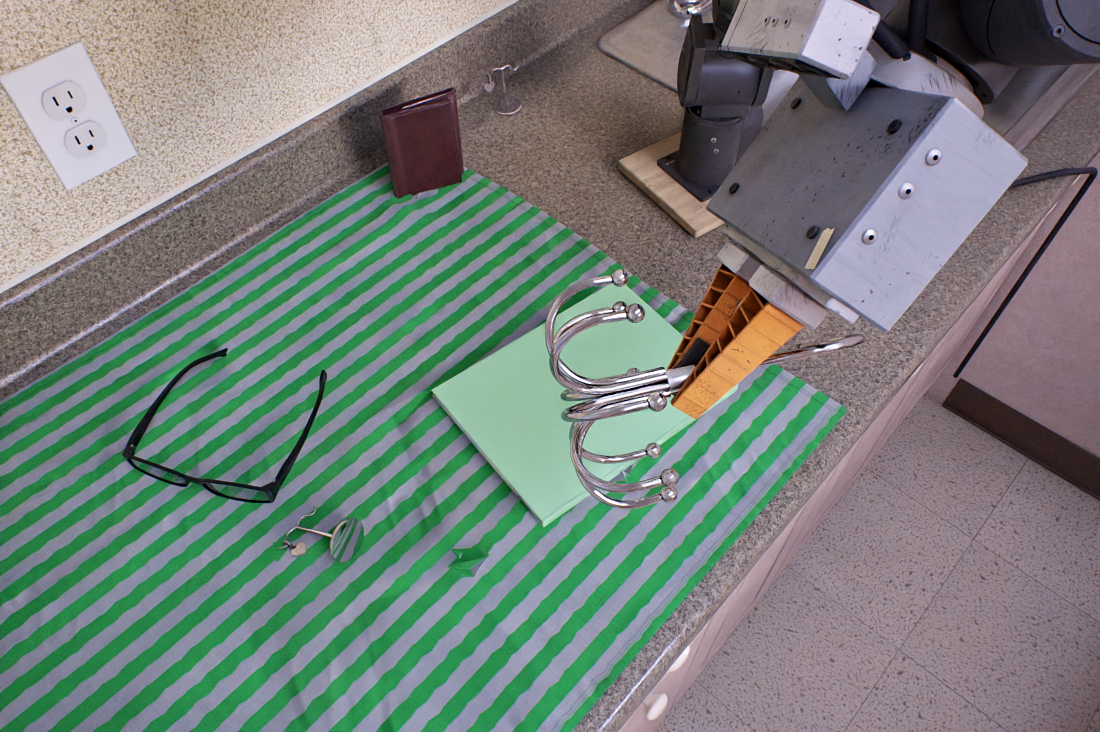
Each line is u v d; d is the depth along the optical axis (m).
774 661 1.539
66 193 0.747
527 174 0.960
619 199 0.934
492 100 1.043
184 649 0.633
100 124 0.730
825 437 0.746
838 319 0.828
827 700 1.498
